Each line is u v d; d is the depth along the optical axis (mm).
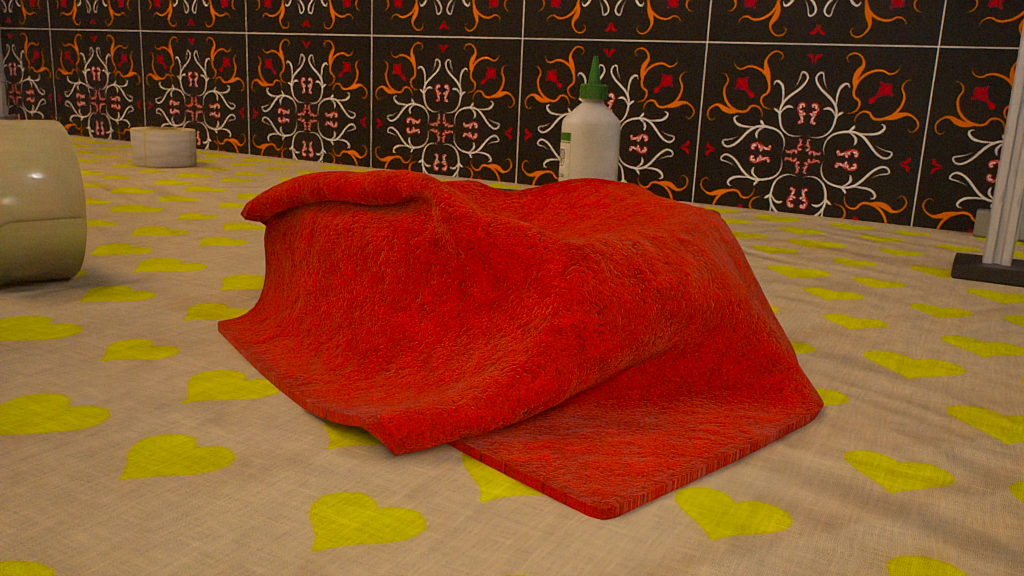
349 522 263
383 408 320
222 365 396
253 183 1037
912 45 904
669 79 1035
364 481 290
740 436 332
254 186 1011
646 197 488
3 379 367
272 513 266
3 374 372
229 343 429
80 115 1573
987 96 879
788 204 994
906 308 566
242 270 586
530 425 333
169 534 251
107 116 1538
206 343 427
